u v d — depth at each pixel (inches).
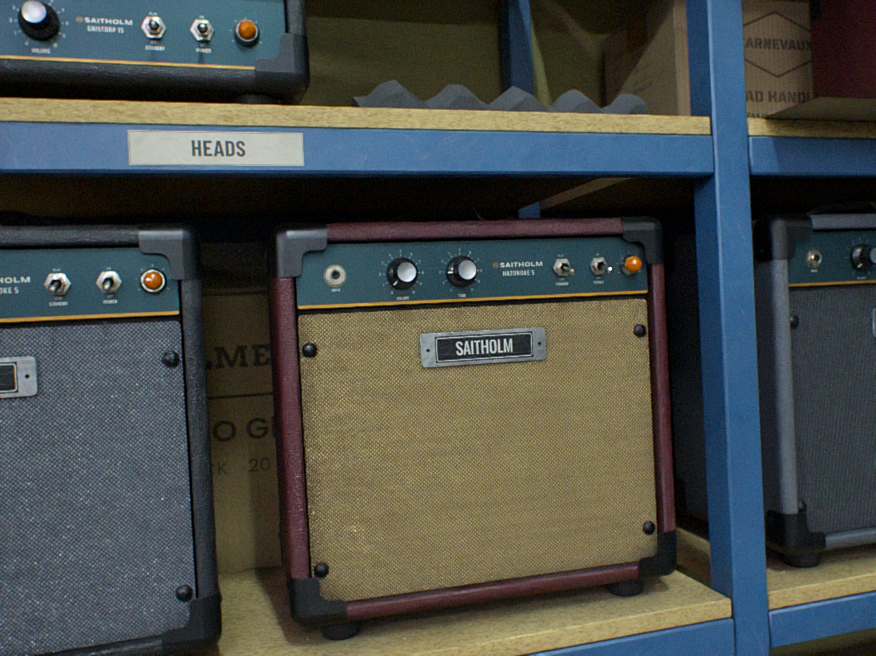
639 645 25.58
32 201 32.61
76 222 37.56
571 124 24.96
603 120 25.27
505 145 24.20
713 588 27.75
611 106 29.53
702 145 26.18
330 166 22.68
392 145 23.19
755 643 26.85
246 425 32.48
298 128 22.47
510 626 25.30
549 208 43.18
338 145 22.74
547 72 45.93
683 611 26.18
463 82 44.47
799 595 27.49
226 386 32.26
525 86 43.42
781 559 30.48
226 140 21.84
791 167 27.19
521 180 33.54
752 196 42.46
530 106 27.44
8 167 20.33
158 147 21.34
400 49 43.43
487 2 44.86
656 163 25.69
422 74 43.79
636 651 25.55
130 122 21.26
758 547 26.86
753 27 39.90
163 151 21.37
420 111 23.55
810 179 37.40
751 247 26.74
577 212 45.02
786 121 27.26
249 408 32.51
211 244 40.62
